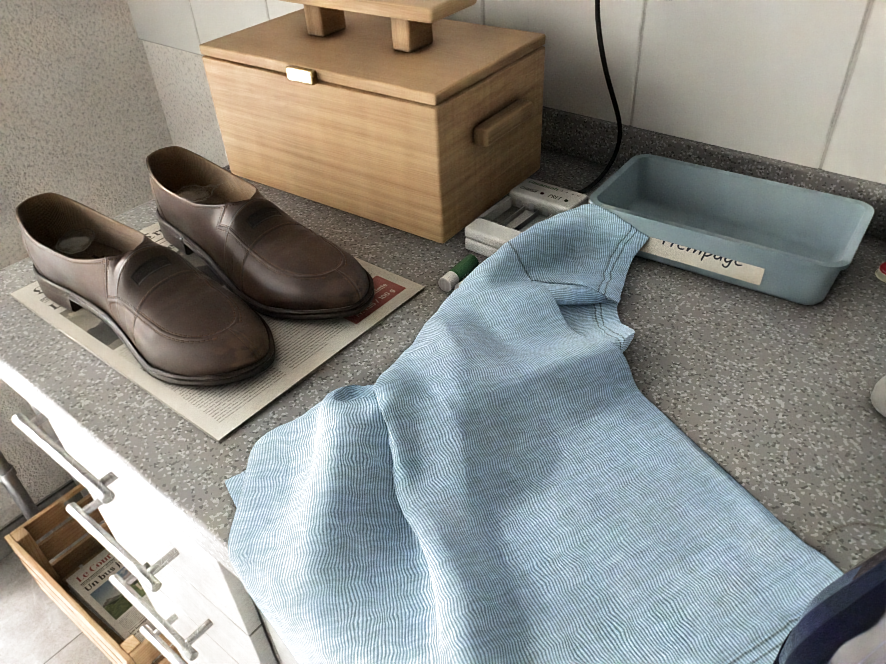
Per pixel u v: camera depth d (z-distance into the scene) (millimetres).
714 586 402
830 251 663
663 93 753
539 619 391
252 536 440
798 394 523
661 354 566
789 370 544
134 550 910
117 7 1293
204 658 1014
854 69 631
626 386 527
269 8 1069
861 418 502
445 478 449
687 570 411
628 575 410
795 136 692
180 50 1288
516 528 439
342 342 591
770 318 595
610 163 781
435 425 471
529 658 373
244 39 774
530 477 468
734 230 701
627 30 742
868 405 511
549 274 637
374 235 732
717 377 542
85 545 1461
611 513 444
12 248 1301
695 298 622
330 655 391
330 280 601
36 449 1487
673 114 758
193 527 472
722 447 487
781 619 385
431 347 530
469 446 466
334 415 469
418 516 426
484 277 612
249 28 808
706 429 501
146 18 1289
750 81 691
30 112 1241
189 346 543
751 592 398
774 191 676
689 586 403
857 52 625
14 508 1497
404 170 688
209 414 531
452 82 637
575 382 513
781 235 687
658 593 400
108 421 536
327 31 767
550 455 482
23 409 1432
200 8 1174
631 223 653
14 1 1161
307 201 798
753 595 397
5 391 1389
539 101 777
